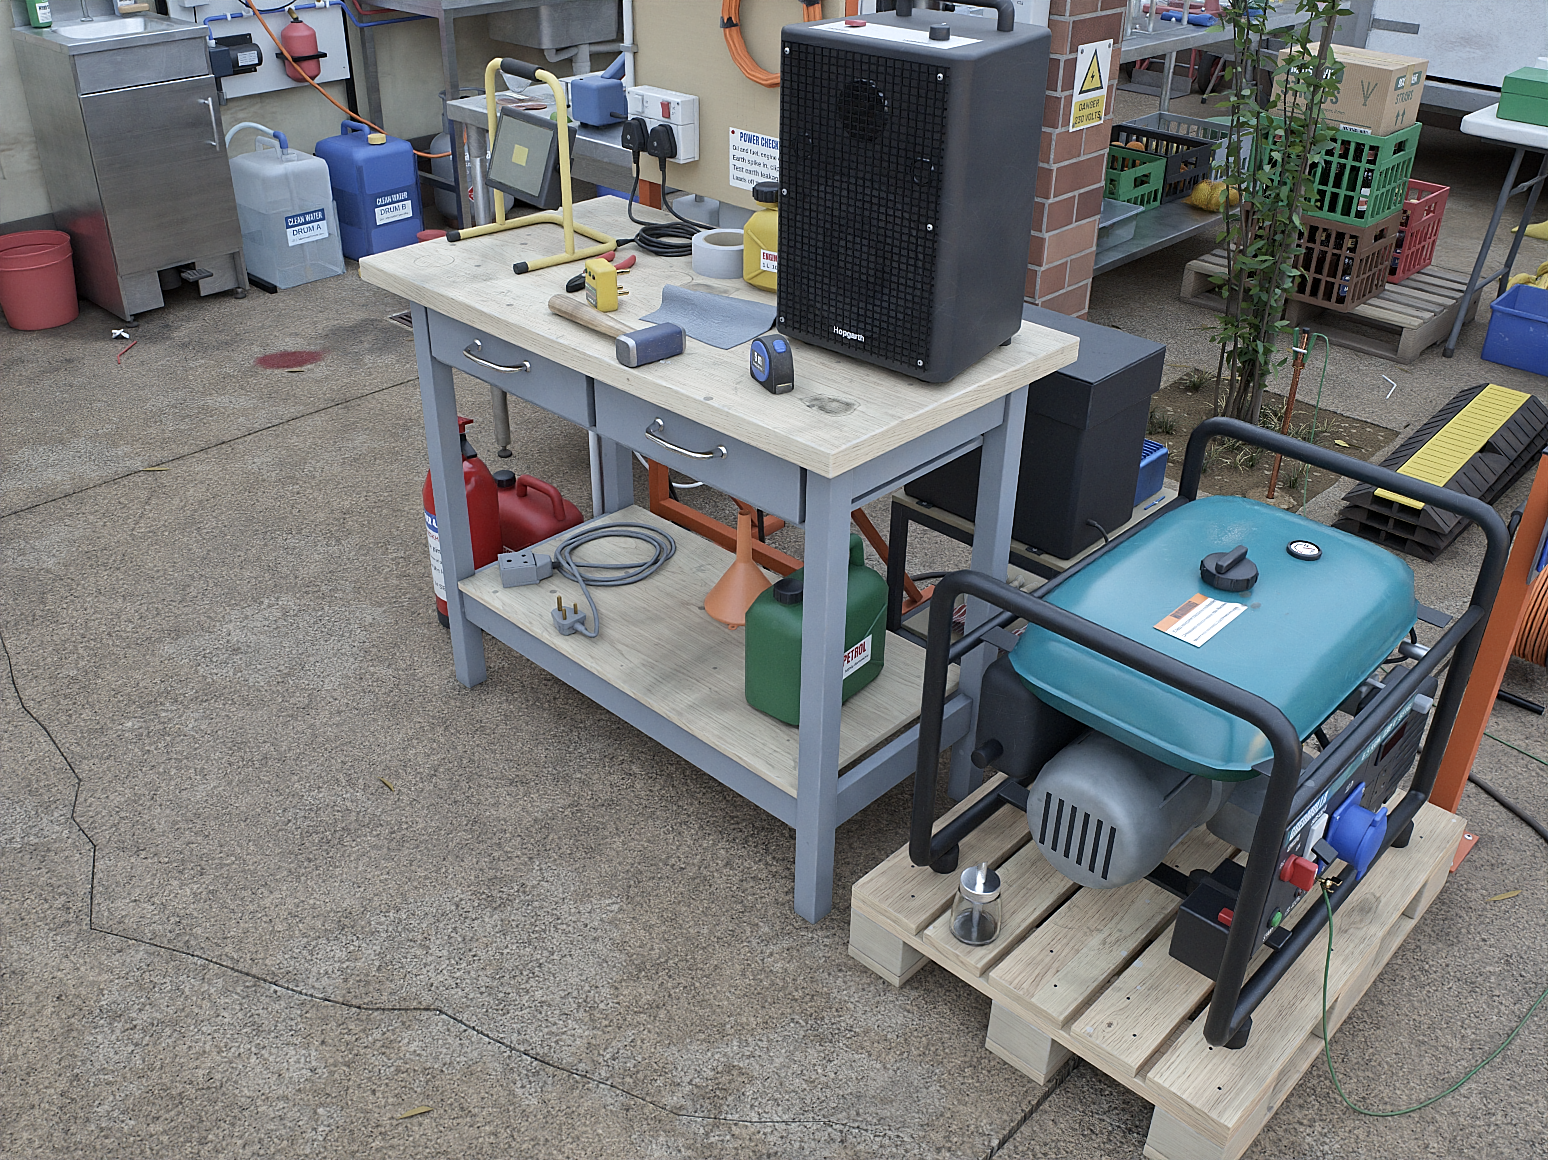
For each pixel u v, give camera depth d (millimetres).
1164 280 4892
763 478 1854
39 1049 1927
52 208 4444
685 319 2041
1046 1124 1853
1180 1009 1844
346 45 5003
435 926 2154
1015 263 1891
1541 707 2664
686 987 2056
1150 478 2511
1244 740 1632
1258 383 3645
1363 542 1954
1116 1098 1890
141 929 2134
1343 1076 1923
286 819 2364
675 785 2460
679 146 2399
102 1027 1965
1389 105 3963
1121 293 4762
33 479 3451
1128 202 4686
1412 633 1954
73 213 4327
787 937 2147
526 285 2167
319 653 2800
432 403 2396
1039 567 2361
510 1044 1958
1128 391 2259
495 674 2746
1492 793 2450
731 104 2338
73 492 3392
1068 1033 1835
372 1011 2004
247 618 2909
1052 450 2269
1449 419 3557
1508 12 5326
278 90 4929
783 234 1880
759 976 2077
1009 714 1884
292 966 2076
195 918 2157
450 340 2276
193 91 4203
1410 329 4189
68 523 3255
